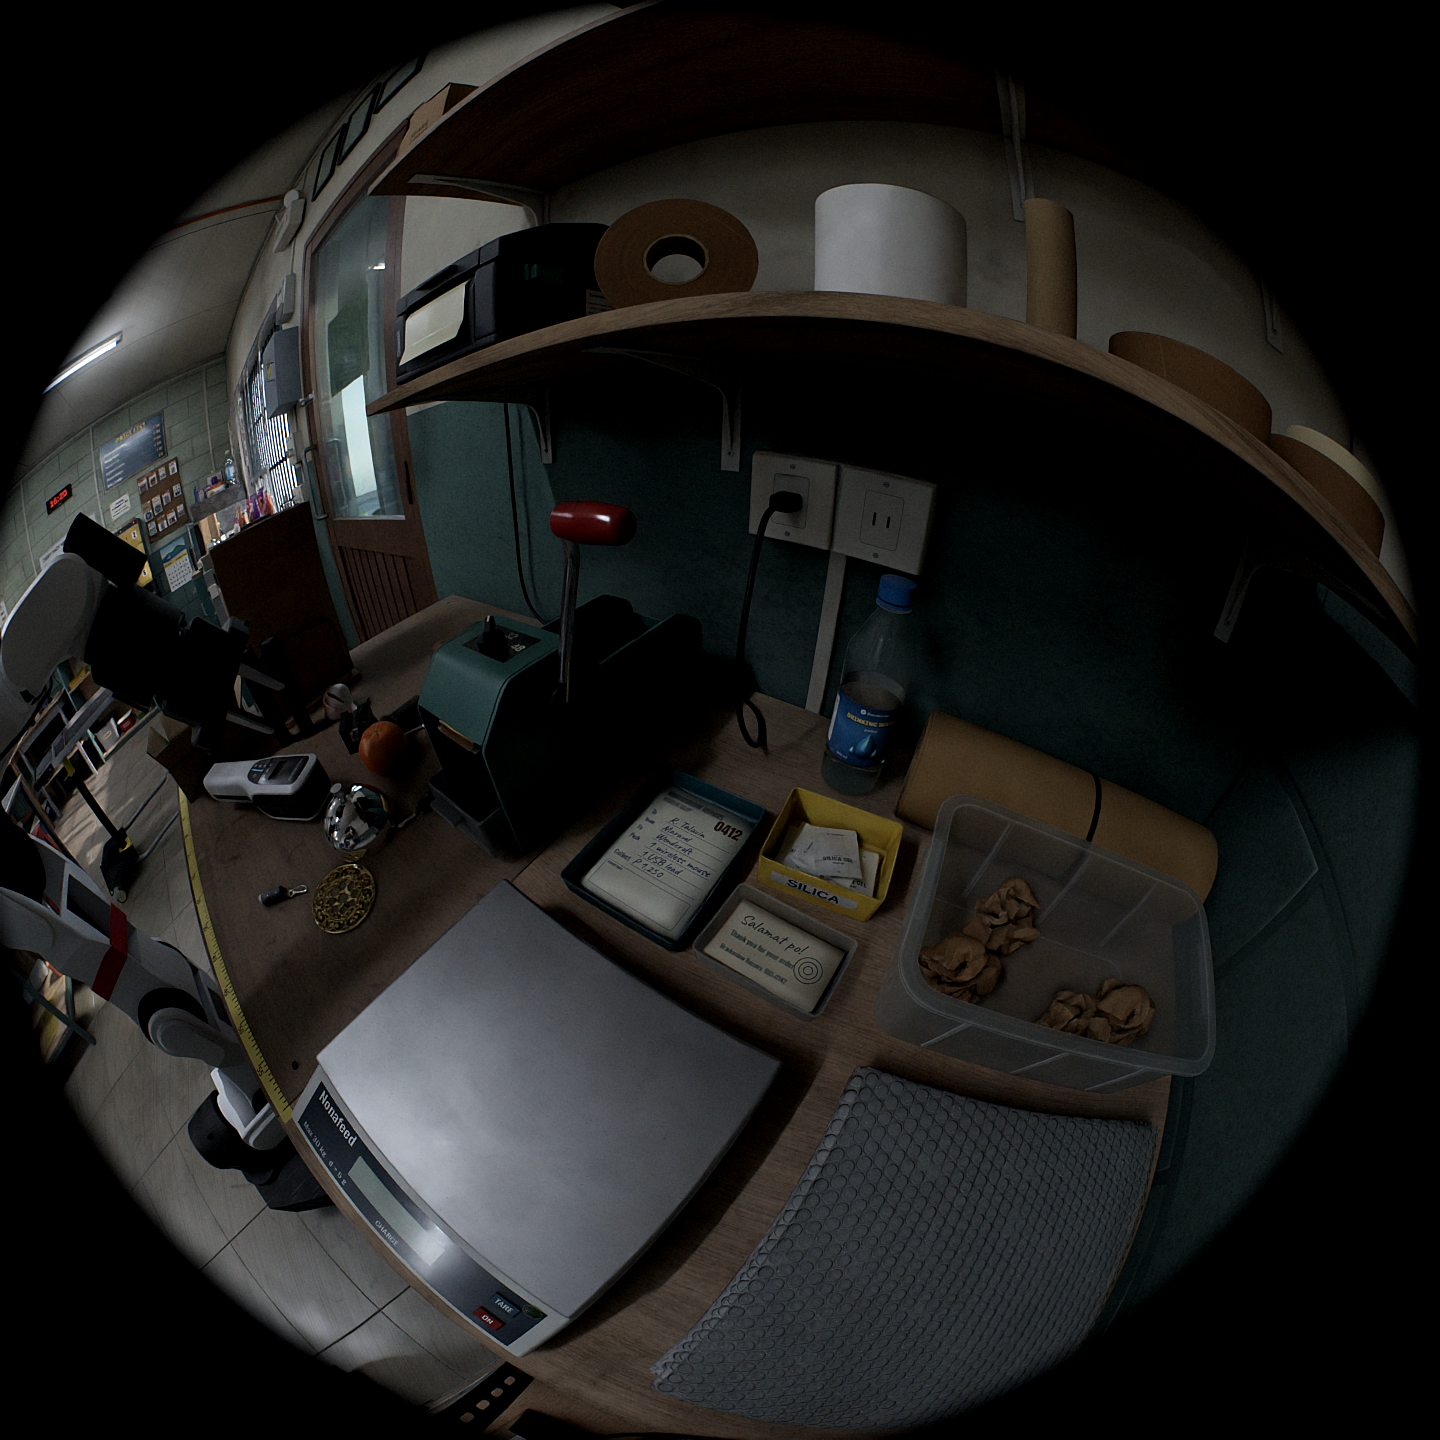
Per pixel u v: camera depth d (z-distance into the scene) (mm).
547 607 737
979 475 319
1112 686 334
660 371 412
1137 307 124
